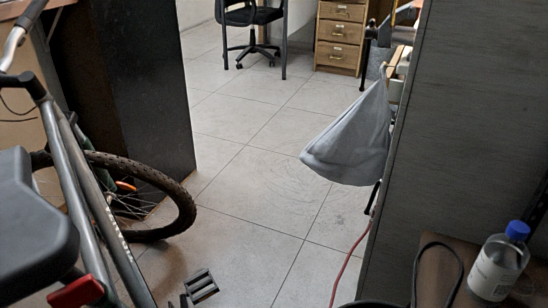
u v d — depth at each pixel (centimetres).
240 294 136.9
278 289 138.9
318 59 321.9
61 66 136.9
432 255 79.8
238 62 332.2
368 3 281.2
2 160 45.1
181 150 183.6
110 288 59.7
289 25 294.2
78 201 69.0
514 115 71.0
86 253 62.4
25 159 46.3
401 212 94.2
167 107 164.8
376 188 166.0
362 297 117.8
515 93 68.9
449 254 80.0
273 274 144.7
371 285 113.1
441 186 85.6
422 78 74.7
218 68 335.6
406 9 82.6
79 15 119.6
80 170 90.4
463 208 86.2
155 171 114.4
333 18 298.0
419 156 84.0
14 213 35.4
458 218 88.1
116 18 126.2
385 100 91.5
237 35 426.8
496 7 63.1
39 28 127.1
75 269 47.5
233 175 199.2
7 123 125.2
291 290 138.6
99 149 154.7
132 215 171.7
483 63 68.6
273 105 271.6
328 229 165.6
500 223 84.2
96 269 60.8
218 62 349.1
